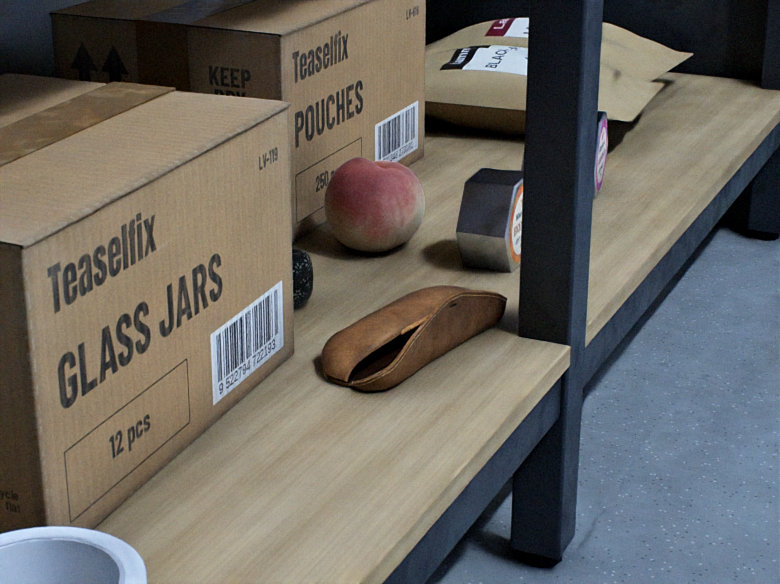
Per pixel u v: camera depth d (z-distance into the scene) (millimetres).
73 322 772
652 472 1276
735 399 1410
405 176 1210
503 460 975
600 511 1214
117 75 1255
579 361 1086
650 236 1274
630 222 1308
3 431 764
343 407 964
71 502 794
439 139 1558
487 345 1057
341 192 1202
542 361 1031
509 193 1167
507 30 1731
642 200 1366
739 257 1773
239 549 802
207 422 930
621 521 1200
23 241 723
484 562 1142
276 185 976
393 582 829
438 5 1958
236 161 918
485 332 1079
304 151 1249
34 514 776
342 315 1109
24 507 777
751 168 1606
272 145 962
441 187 1403
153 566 786
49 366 756
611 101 1507
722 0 1799
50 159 852
